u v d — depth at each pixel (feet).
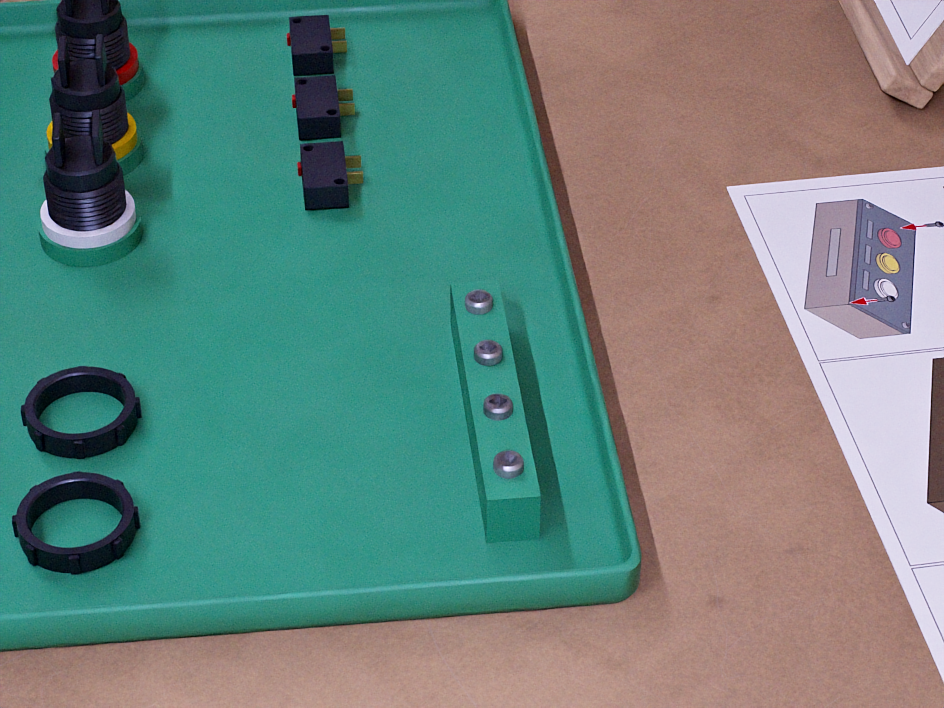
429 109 2.653
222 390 2.238
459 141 2.598
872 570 2.054
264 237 2.445
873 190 2.538
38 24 2.784
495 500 2.029
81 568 2.024
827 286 2.394
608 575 1.981
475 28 2.802
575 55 2.771
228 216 2.476
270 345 2.296
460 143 2.595
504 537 2.064
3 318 2.329
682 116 2.662
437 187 2.524
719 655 1.969
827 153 2.601
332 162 2.500
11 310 2.340
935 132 2.638
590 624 1.998
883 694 1.933
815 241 2.459
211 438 2.180
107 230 2.389
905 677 1.949
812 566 2.058
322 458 2.158
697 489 2.140
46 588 2.016
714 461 2.172
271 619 1.968
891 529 2.095
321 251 2.426
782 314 2.358
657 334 2.330
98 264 2.401
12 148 2.582
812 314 2.355
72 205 2.364
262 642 1.978
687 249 2.449
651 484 2.146
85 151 2.374
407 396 2.233
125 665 1.955
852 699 1.928
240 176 2.539
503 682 1.942
